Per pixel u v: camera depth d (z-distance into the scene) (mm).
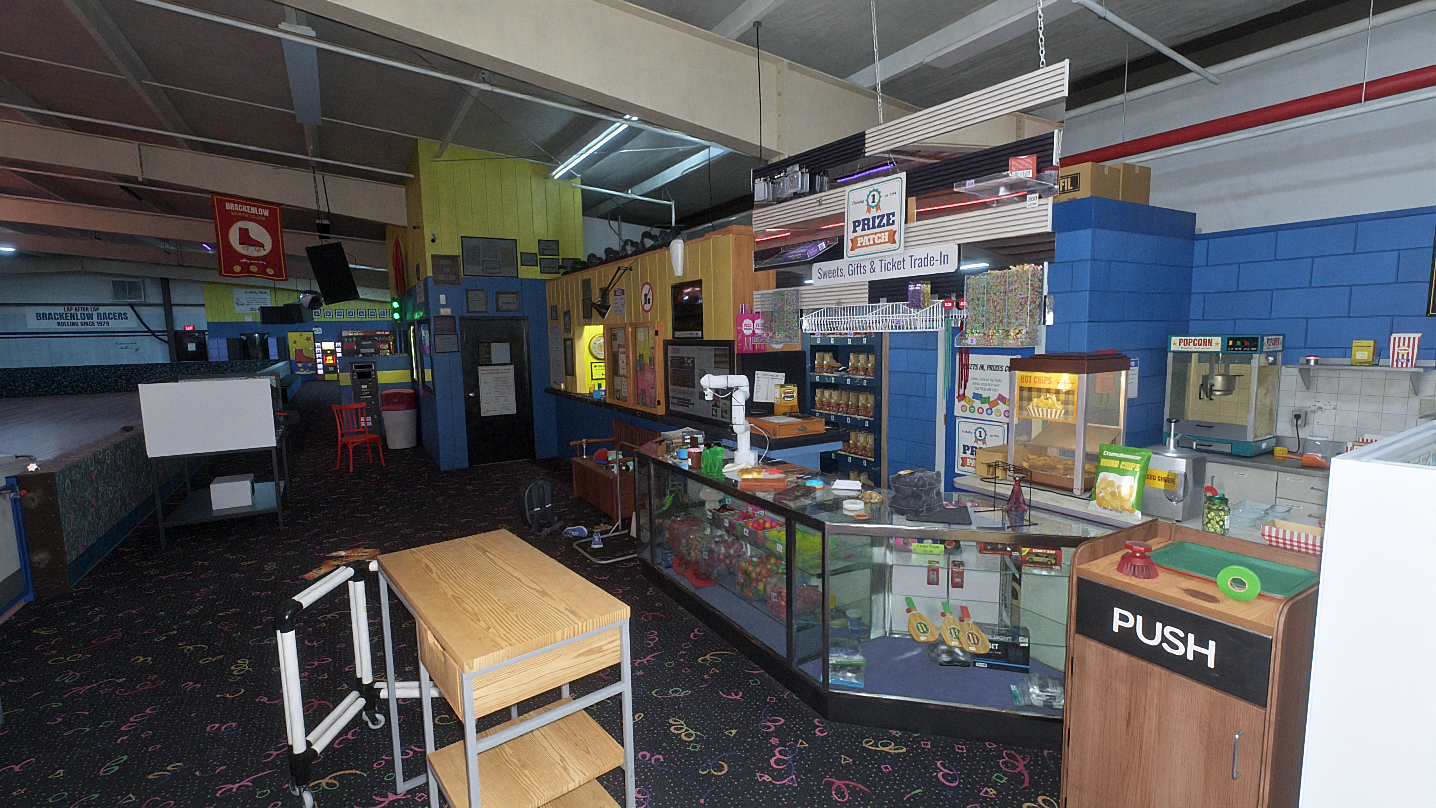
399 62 5058
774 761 2677
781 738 2826
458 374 8594
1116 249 4285
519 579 2168
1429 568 1103
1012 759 2660
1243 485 4177
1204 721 1827
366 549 5126
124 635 3942
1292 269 4353
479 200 8536
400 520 6296
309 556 5307
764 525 3635
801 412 5191
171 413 5531
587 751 2043
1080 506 2848
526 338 9009
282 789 2567
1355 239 4075
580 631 1834
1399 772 1155
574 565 4983
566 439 8998
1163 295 4664
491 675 1713
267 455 9963
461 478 8094
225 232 8841
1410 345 3756
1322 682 1237
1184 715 1871
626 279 6580
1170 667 1898
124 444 6044
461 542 2565
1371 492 1158
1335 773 1231
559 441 9302
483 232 8598
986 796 2454
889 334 5686
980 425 4944
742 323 4829
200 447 5656
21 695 3291
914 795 2467
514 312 8901
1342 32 4066
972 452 5026
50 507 4535
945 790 2490
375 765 2700
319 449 10410
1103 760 2089
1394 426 3981
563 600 1991
